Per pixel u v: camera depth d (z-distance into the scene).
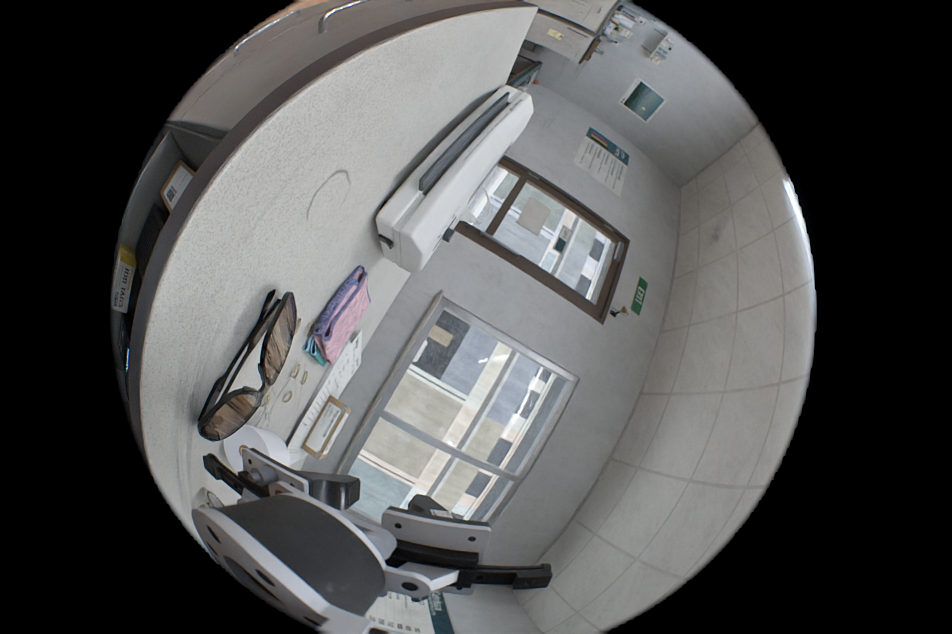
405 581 0.063
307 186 0.178
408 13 0.151
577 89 2.518
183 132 0.119
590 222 2.419
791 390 0.455
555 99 2.719
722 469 0.833
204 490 0.138
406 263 0.411
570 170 2.478
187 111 0.095
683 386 1.686
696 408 1.422
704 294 1.862
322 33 0.132
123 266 0.130
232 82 0.109
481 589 1.522
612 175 2.573
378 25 0.139
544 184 2.404
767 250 1.027
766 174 0.868
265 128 0.099
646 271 2.412
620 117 2.541
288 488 0.083
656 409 1.864
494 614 1.078
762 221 1.089
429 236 0.349
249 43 0.133
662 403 1.832
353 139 0.191
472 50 0.224
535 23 1.461
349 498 0.145
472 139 0.379
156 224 0.203
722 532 0.390
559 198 2.401
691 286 2.100
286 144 0.126
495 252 2.189
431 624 0.785
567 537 1.734
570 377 2.138
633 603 0.470
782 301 0.782
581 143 2.593
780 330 0.763
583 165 2.520
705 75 0.859
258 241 0.157
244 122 0.092
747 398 0.934
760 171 0.979
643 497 1.373
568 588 1.146
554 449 1.990
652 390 2.045
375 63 0.135
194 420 0.132
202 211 0.089
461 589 0.080
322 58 0.108
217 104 0.103
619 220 2.463
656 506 1.188
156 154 0.123
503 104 0.392
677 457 1.330
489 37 0.220
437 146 0.352
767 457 0.435
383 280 0.558
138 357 0.059
